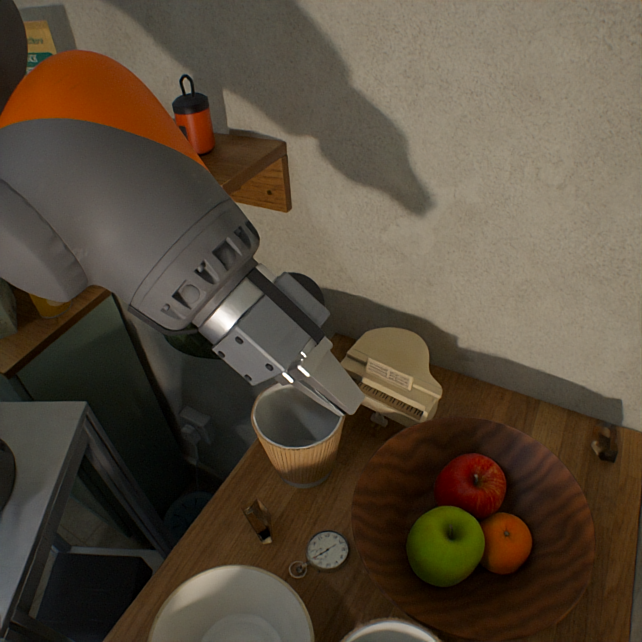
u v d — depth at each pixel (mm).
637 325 512
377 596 477
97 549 1286
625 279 488
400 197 573
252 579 449
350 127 545
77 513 1521
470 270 587
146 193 279
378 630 371
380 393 600
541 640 429
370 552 456
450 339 675
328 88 526
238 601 459
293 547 524
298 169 621
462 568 426
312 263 717
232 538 536
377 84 495
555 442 599
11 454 734
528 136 451
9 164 255
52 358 959
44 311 957
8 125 262
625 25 352
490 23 402
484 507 471
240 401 1108
